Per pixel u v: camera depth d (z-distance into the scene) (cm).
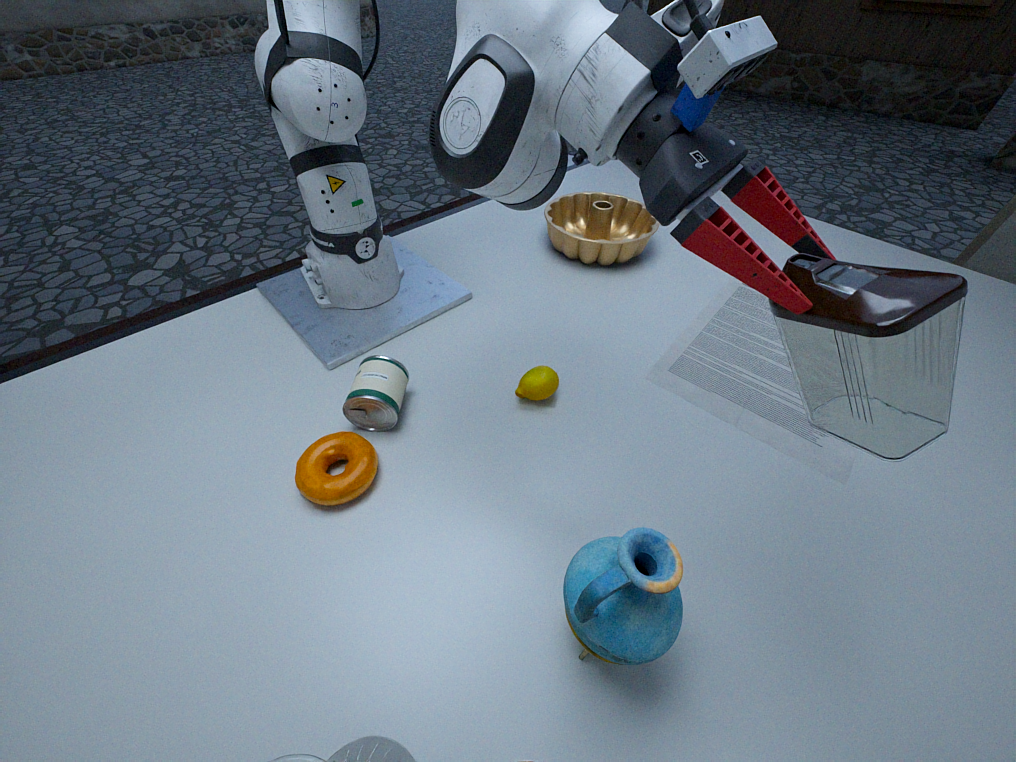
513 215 106.3
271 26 47.4
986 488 53.7
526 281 85.5
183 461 55.2
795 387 65.7
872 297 26.8
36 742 35.8
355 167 63.2
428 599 43.9
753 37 26.8
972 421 61.3
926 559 47.4
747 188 34.0
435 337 73.1
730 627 42.4
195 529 48.9
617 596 32.4
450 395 63.8
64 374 66.0
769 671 39.9
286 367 67.6
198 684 38.7
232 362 68.2
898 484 54.0
